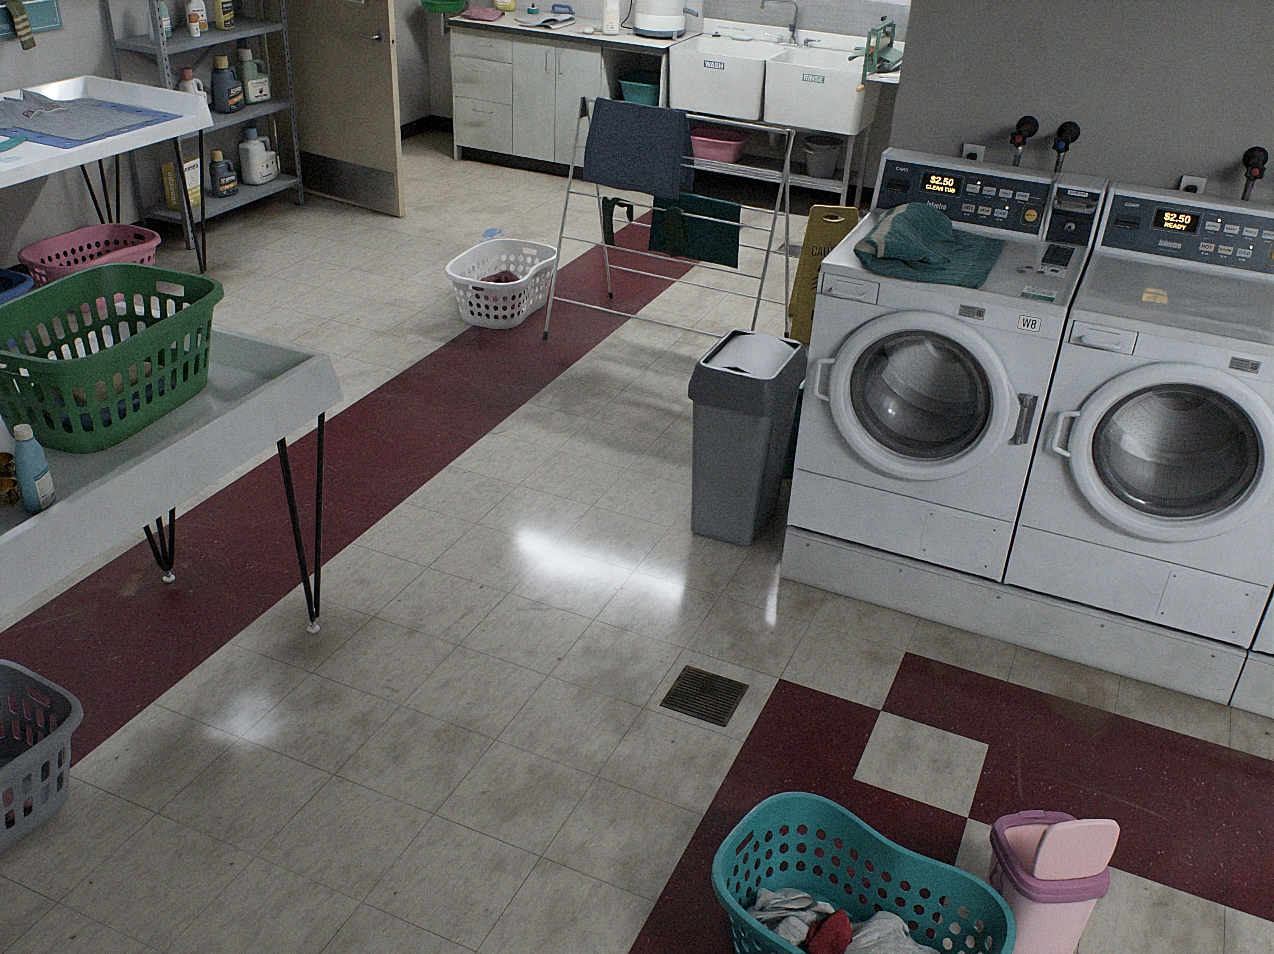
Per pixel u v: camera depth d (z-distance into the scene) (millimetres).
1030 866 2778
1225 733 3423
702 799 3106
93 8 5874
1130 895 2900
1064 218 3620
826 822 2786
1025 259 3529
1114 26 3692
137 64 6199
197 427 2840
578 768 3183
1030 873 2788
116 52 6013
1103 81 3772
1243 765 3312
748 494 4025
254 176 6862
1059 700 3514
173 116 5561
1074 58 3777
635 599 3851
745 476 3993
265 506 4234
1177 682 3560
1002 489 3505
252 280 6068
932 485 3594
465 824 2997
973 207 3738
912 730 3372
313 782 3098
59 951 2633
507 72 7664
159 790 3052
